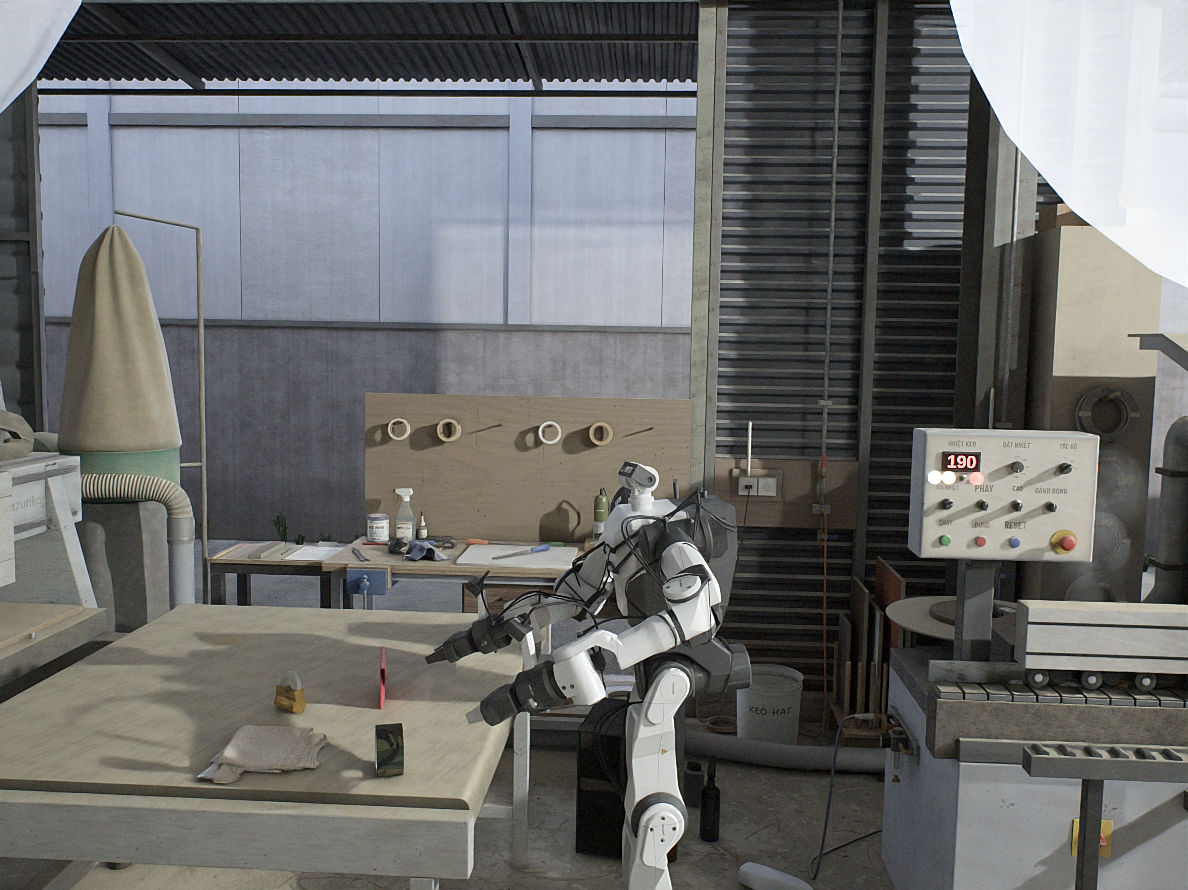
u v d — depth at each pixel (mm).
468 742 2332
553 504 4888
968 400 4565
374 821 2000
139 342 4380
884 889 3428
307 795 2067
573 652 1961
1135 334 3762
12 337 5227
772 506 4856
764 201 4824
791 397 4902
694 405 4836
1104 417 4068
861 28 4721
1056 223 4250
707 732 4784
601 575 2737
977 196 4483
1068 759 2283
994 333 4236
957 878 2690
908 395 4848
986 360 4247
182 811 2022
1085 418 3995
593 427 4777
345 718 2465
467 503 4912
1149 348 3652
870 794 4153
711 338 4802
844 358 4849
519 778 3487
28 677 3410
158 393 4440
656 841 2497
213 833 2022
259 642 3064
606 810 3566
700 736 4465
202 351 4723
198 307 4701
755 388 4889
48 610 3367
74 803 2036
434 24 6134
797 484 4840
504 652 3008
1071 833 2661
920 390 4854
